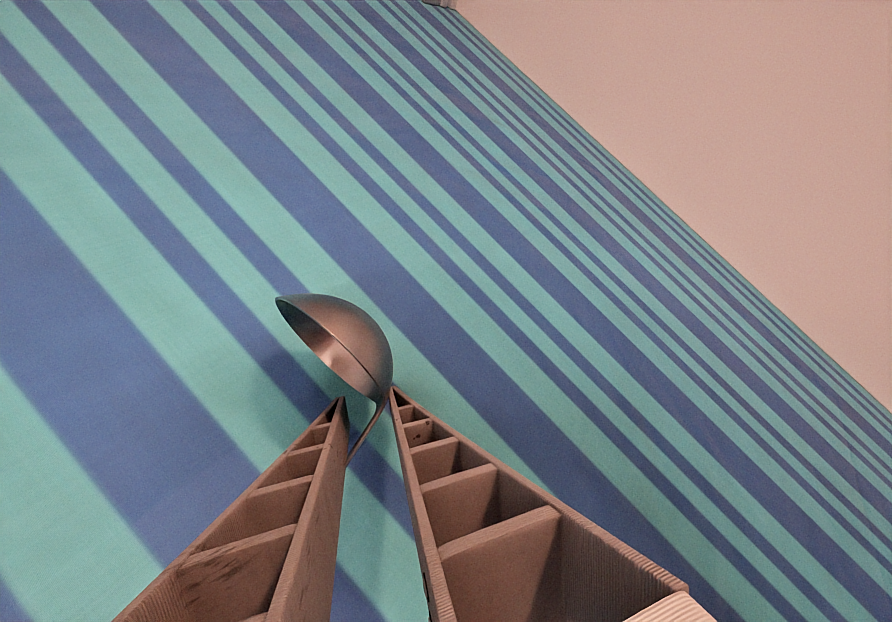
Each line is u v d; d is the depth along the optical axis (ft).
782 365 1.107
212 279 0.445
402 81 0.960
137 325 0.383
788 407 0.975
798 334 1.327
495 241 0.764
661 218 1.319
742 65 1.053
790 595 0.607
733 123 1.143
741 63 1.052
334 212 0.598
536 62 1.437
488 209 0.818
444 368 0.532
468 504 0.191
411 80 0.988
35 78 0.481
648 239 1.155
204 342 0.403
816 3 0.901
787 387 1.039
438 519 0.186
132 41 0.595
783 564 0.639
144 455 0.330
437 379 0.517
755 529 0.655
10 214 0.384
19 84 0.466
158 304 0.403
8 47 0.487
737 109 1.117
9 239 0.371
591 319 0.772
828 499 0.821
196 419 0.363
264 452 0.374
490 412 0.528
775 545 0.656
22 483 0.288
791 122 1.054
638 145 1.366
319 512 0.188
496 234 0.779
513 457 0.505
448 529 0.189
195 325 0.409
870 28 0.869
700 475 0.665
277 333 0.446
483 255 0.719
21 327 0.339
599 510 0.524
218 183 0.524
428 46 1.176
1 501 0.279
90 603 0.272
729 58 1.063
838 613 0.637
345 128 0.735
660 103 1.241
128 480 0.317
